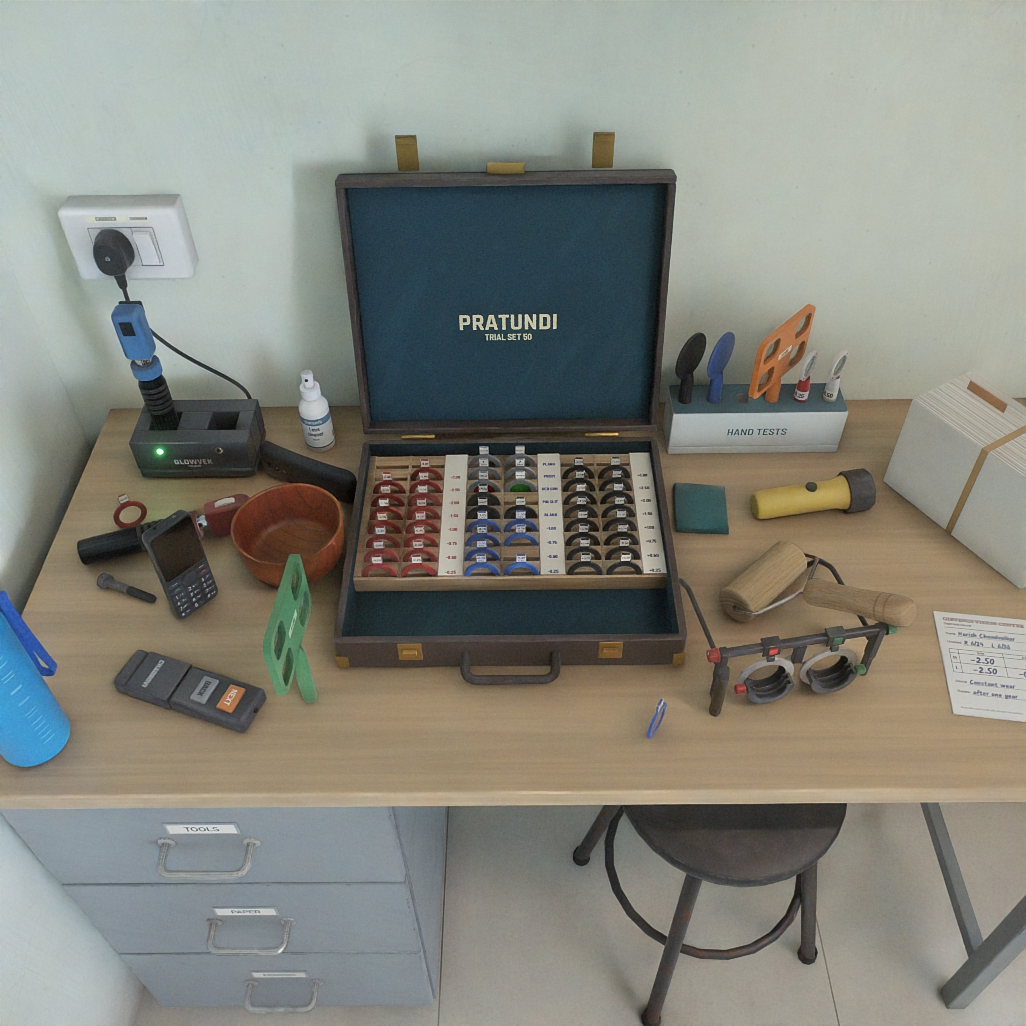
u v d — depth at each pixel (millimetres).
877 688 978
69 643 1032
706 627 969
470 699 977
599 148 996
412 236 1058
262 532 1107
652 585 1054
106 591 1080
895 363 1247
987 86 993
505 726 955
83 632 1042
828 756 927
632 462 1163
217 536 1124
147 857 1062
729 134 1029
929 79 987
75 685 996
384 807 978
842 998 1491
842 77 986
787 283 1161
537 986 1510
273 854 1056
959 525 1101
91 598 1074
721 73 983
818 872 1626
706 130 1026
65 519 1157
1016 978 1507
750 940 1552
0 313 1120
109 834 1022
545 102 1004
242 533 1076
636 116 1015
